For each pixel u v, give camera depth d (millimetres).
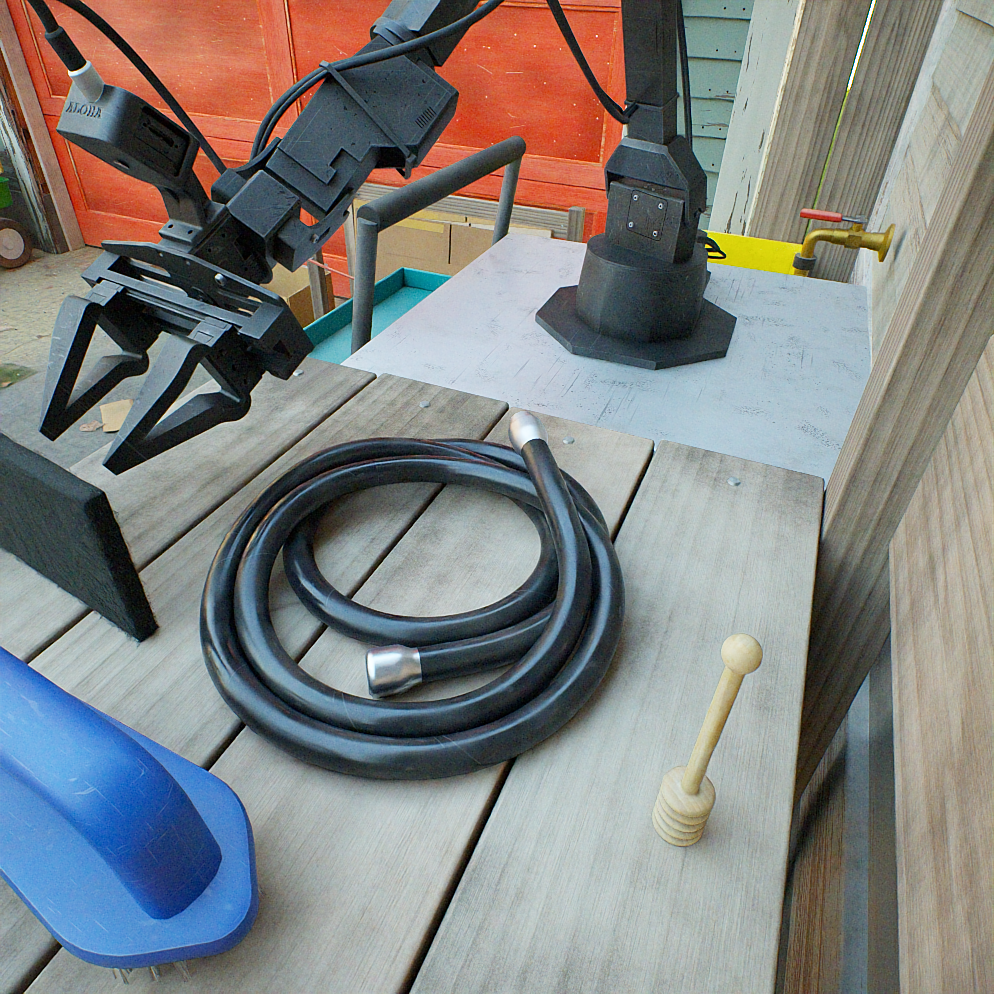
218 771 295
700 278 699
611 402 632
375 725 298
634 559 407
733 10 1728
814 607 465
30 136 2908
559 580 349
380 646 351
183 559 397
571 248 965
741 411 625
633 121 639
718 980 240
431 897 258
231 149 2651
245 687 309
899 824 276
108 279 408
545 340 730
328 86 422
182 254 374
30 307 2696
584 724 318
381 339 722
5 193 2925
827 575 447
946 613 290
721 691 228
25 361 2349
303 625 361
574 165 2191
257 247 403
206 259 383
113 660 340
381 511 436
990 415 304
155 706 320
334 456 426
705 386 661
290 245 400
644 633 363
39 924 248
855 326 781
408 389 559
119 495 441
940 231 335
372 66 425
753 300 834
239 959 241
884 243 1200
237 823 241
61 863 228
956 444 341
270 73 2421
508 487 415
